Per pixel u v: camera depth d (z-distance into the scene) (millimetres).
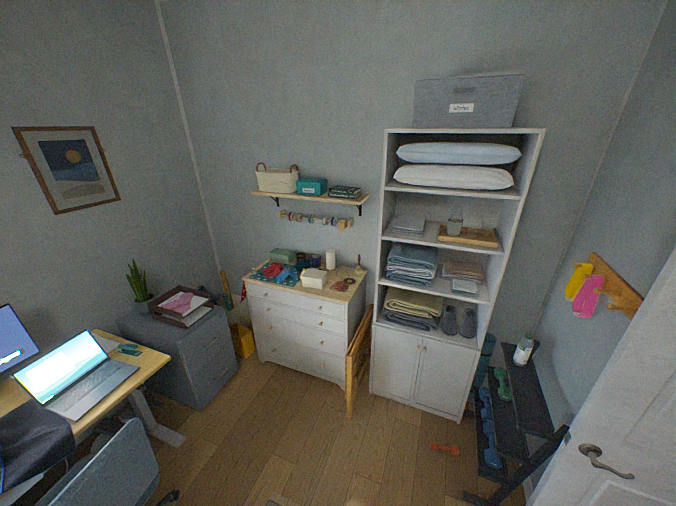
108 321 1935
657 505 976
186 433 1929
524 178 1257
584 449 975
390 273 1719
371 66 1620
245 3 1731
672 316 726
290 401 2141
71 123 1592
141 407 1817
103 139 1745
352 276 2110
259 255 2585
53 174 1547
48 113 1499
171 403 2135
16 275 1480
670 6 1101
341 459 1774
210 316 2000
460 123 1255
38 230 1532
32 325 1570
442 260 1922
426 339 1751
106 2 1661
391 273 1715
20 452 1138
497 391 1637
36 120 1461
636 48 1228
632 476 912
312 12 1618
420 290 1649
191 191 2395
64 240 1642
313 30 1654
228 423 1989
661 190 980
